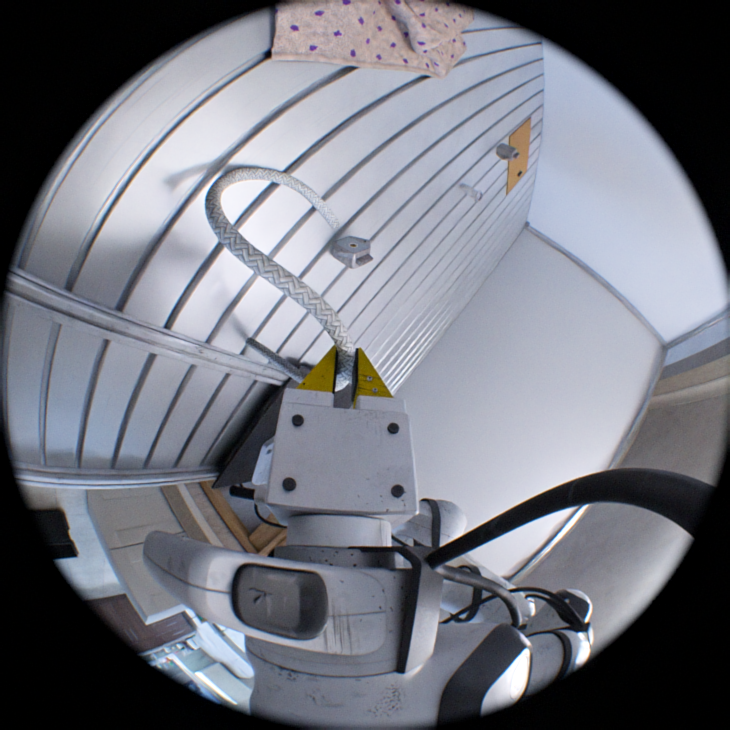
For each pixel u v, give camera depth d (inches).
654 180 11.10
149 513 40.49
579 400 31.61
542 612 9.65
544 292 36.16
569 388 32.51
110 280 5.63
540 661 4.13
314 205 9.95
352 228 12.90
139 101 2.50
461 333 39.39
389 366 30.87
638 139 8.86
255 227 9.02
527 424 33.78
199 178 6.07
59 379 5.12
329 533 3.93
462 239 23.41
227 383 13.31
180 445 12.87
